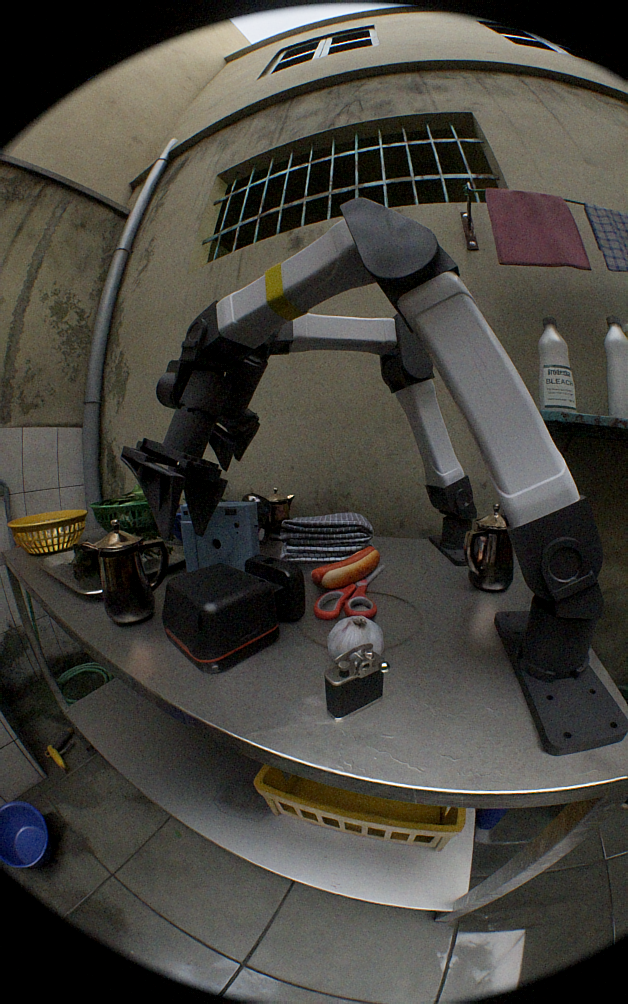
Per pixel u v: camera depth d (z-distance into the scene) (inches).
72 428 40.00
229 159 27.28
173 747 21.71
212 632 8.60
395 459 28.24
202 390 12.29
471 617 12.76
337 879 10.48
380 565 20.53
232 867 12.99
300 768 5.54
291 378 30.08
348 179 45.47
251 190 45.67
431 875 10.37
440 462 20.90
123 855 9.38
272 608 10.79
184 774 18.67
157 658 8.84
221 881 10.95
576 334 20.93
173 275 33.43
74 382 38.36
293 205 28.09
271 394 31.02
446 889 8.83
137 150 26.77
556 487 6.72
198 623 8.65
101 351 38.23
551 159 14.98
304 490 31.46
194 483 14.83
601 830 11.72
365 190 49.71
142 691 7.34
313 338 16.68
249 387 16.66
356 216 7.12
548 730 5.32
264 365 16.24
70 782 14.75
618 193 13.26
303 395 29.96
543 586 7.11
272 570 12.60
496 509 15.30
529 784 4.17
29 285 21.21
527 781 4.27
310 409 29.97
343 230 7.86
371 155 36.90
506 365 7.07
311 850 13.13
